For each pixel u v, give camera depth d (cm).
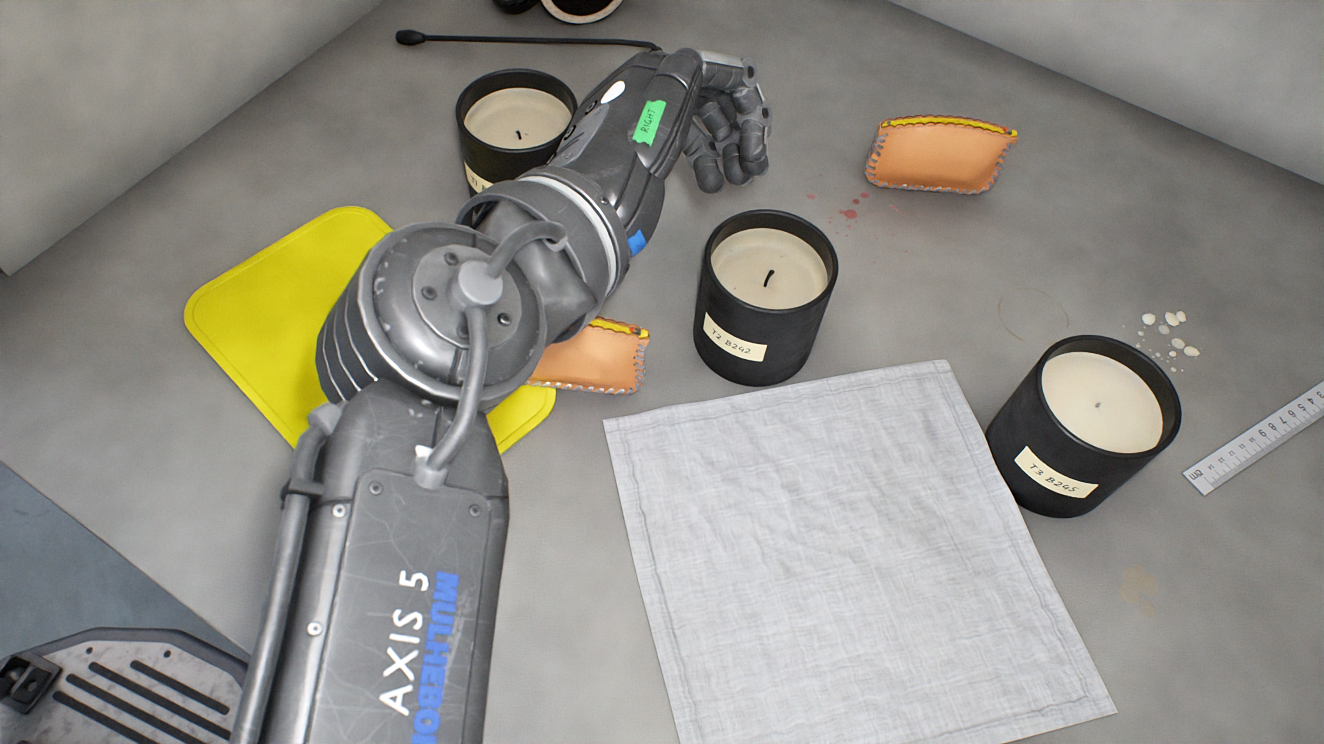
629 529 52.5
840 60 75.6
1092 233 66.8
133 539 50.8
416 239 29.0
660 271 62.8
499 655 48.4
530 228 30.1
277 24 68.2
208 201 64.0
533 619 49.6
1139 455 47.5
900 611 50.7
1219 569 53.2
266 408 55.3
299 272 60.8
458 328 28.0
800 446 56.0
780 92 73.1
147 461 53.3
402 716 24.0
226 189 64.7
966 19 77.4
